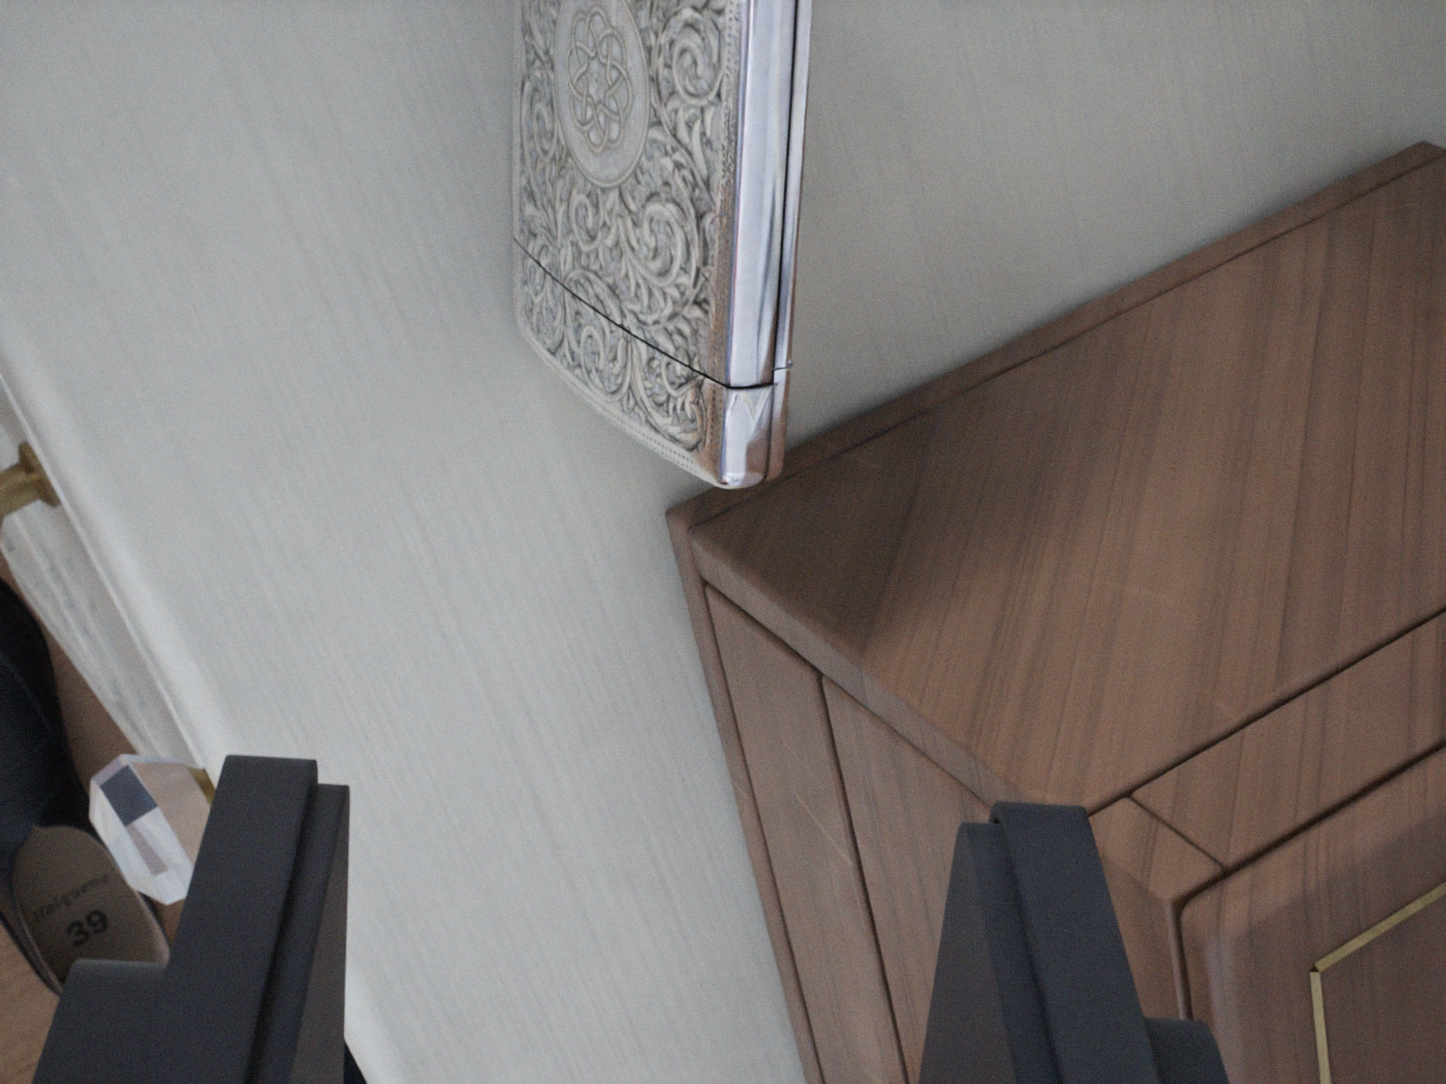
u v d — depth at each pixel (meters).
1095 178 0.415
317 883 0.137
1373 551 0.345
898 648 0.348
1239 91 0.424
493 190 0.359
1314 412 0.377
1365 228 0.421
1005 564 0.360
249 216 0.342
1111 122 0.412
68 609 0.732
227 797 0.142
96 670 0.745
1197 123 0.422
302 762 0.146
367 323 0.357
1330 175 0.442
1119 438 0.382
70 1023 0.136
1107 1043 0.129
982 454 0.386
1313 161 0.439
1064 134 0.408
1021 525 0.367
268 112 0.337
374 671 0.380
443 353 0.365
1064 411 0.391
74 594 0.667
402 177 0.351
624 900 0.423
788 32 0.296
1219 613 0.341
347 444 0.363
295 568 0.366
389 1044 0.409
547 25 0.335
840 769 0.375
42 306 0.332
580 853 0.414
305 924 0.134
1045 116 0.405
